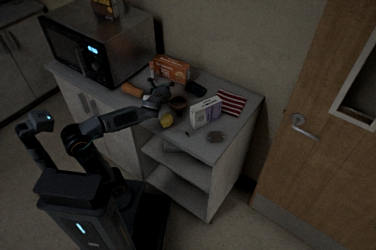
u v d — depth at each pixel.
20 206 1.950
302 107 1.153
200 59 1.563
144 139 1.684
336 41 0.906
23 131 0.868
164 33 1.606
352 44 0.881
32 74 2.392
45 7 2.249
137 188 1.508
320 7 1.020
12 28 2.088
